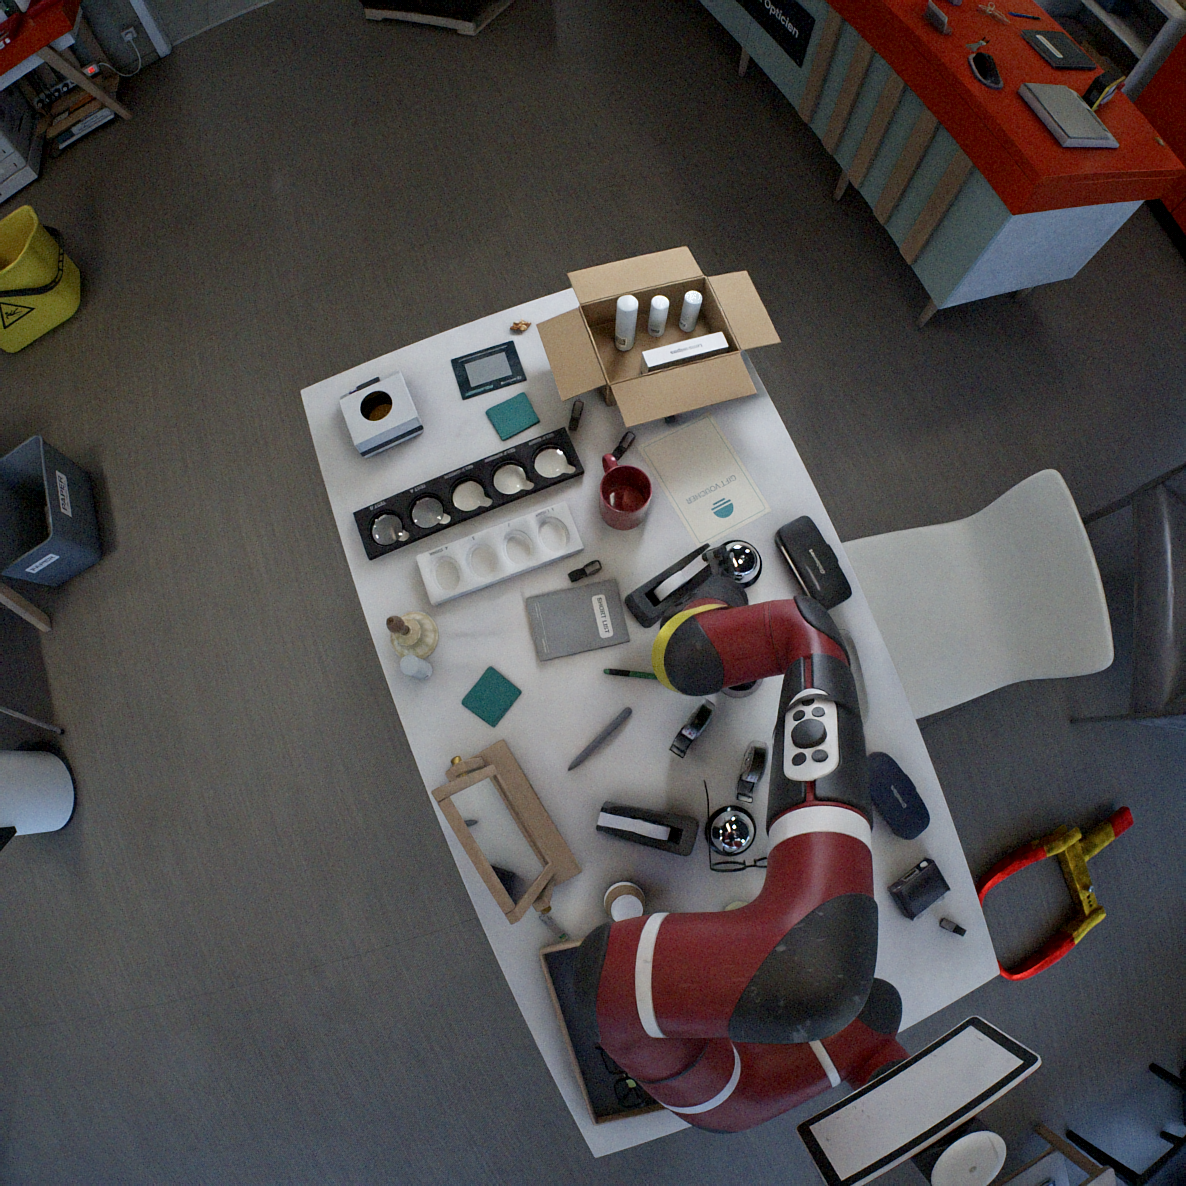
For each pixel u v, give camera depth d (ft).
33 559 5.595
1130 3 5.877
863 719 3.758
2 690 6.145
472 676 3.831
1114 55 6.858
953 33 4.378
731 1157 5.435
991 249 5.205
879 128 5.527
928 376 6.908
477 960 5.811
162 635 6.299
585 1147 5.456
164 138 7.583
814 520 4.017
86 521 6.250
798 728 2.033
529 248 7.113
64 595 6.356
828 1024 1.424
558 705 3.809
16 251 6.287
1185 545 5.036
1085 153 4.147
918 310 7.065
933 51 4.301
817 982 1.435
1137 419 6.913
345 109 7.582
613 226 7.182
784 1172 5.390
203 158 7.465
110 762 6.050
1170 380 7.049
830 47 5.448
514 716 3.795
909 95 4.964
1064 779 6.141
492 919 3.590
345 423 4.095
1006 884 5.951
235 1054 5.535
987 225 4.977
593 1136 3.344
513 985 3.521
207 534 6.493
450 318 6.939
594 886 3.633
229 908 5.829
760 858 3.648
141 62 7.877
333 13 8.072
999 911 5.900
